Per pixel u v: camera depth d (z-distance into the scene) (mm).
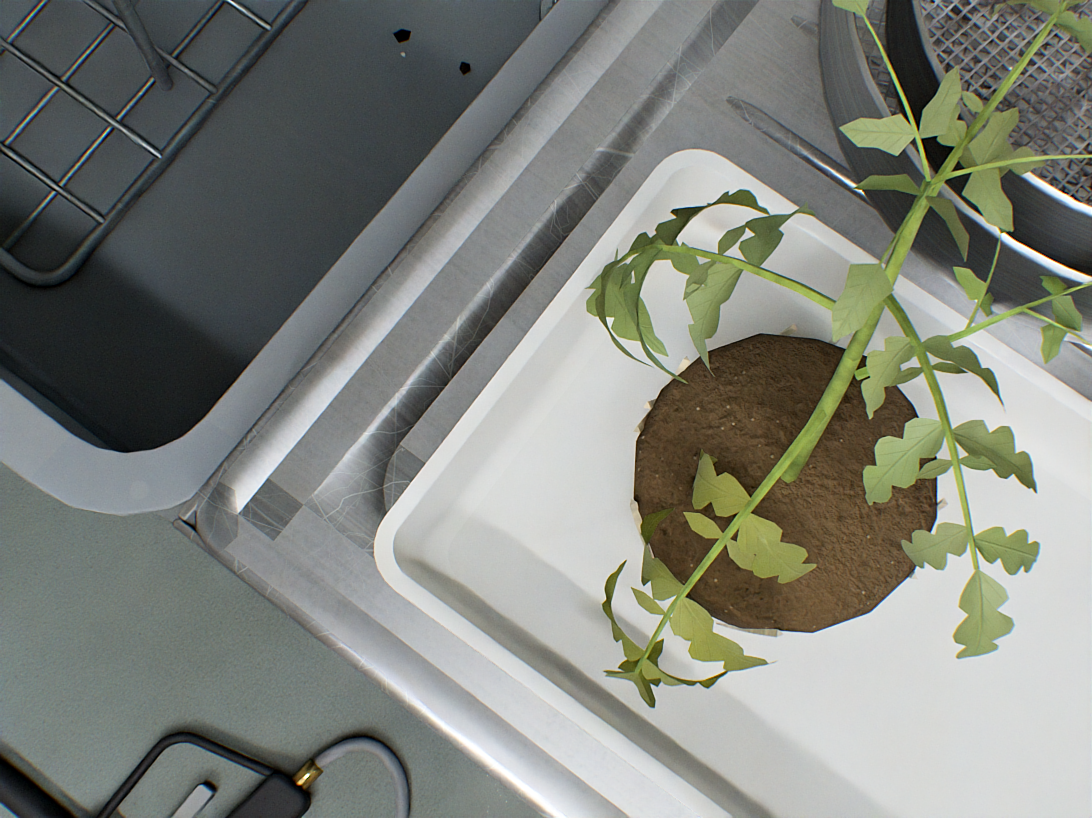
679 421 485
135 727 1411
